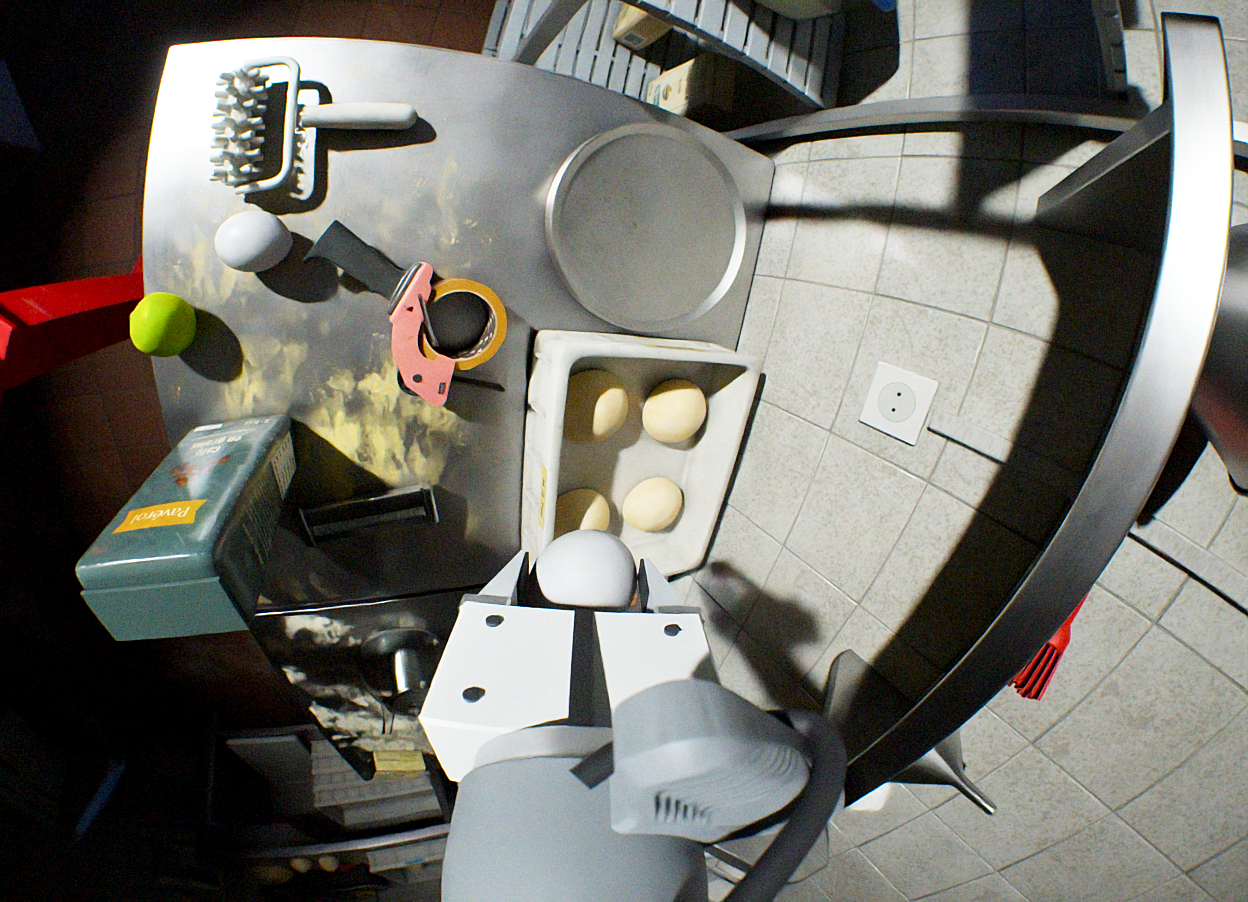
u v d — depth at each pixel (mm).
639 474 655
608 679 126
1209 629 110
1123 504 106
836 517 512
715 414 626
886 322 421
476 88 298
